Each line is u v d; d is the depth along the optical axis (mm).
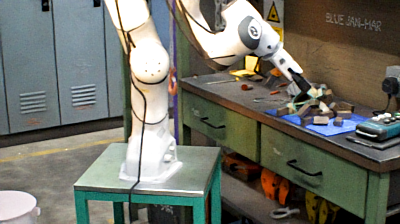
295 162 1834
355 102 2027
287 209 2066
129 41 1723
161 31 4672
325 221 1963
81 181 1759
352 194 1628
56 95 4372
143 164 1750
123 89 2970
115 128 4720
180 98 2443
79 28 4335
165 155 1795
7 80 4161
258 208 2159
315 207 1985
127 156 1775
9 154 4165
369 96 1964
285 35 2307
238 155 2457
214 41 1717
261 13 2420
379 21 1871
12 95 4205
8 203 2574
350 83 2034
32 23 4153
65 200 3422
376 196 1547
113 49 4509
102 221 3165
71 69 4381
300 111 1846
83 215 1758
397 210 1661
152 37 1787
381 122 1633
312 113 1842
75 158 4083
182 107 2445
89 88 4489
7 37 4088
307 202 2045
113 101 4614
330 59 2104
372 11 1891
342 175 1653
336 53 2072
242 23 1674
